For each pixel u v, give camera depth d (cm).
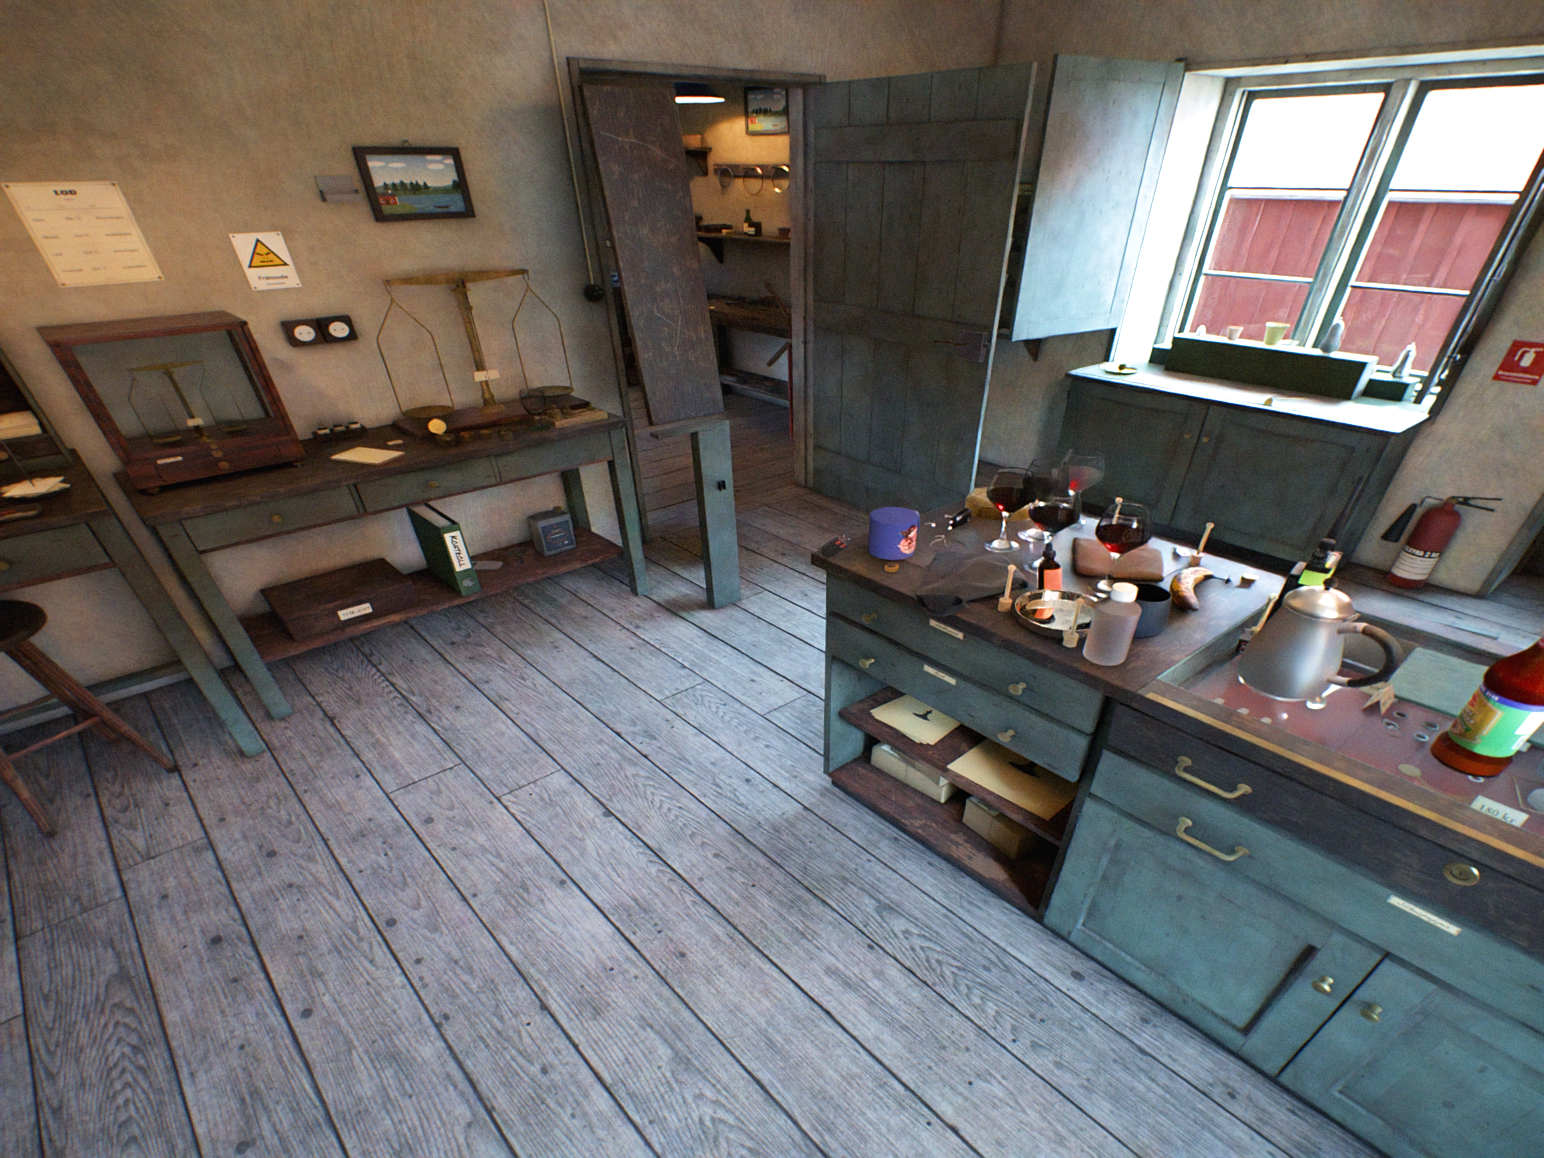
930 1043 151.6
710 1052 150.4
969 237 273.6
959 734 185.3
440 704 247.6
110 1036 154.0
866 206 300.3
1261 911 122.4
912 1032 153.5
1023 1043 151.5
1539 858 90.5
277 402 212.2
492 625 289.7
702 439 255.2
